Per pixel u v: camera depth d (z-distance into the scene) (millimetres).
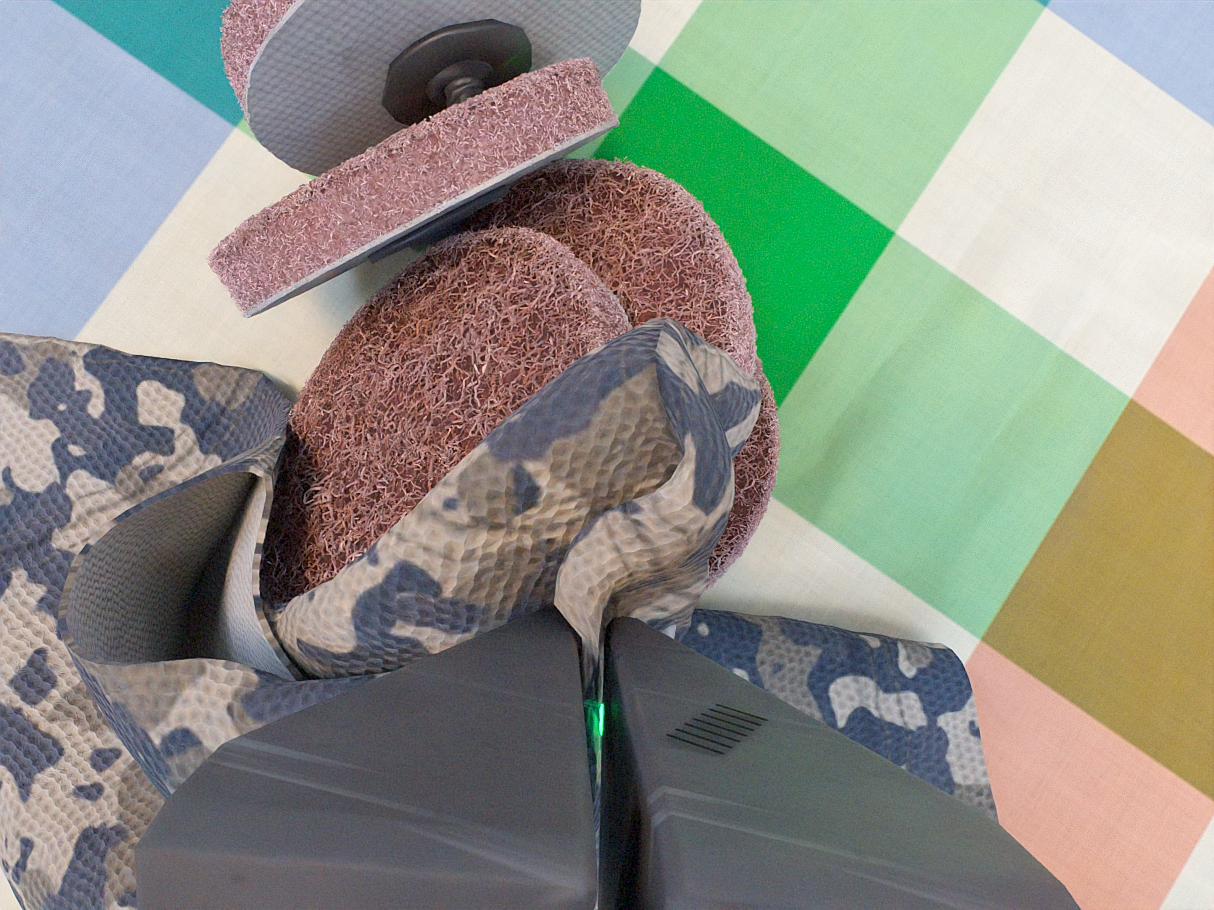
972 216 198
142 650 147
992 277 198
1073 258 199
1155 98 203
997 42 201
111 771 161
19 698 163
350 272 187
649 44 195
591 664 96
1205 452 199
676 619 116
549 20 149
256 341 185
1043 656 193
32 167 184
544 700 74
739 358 136
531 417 95
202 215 186
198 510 152
